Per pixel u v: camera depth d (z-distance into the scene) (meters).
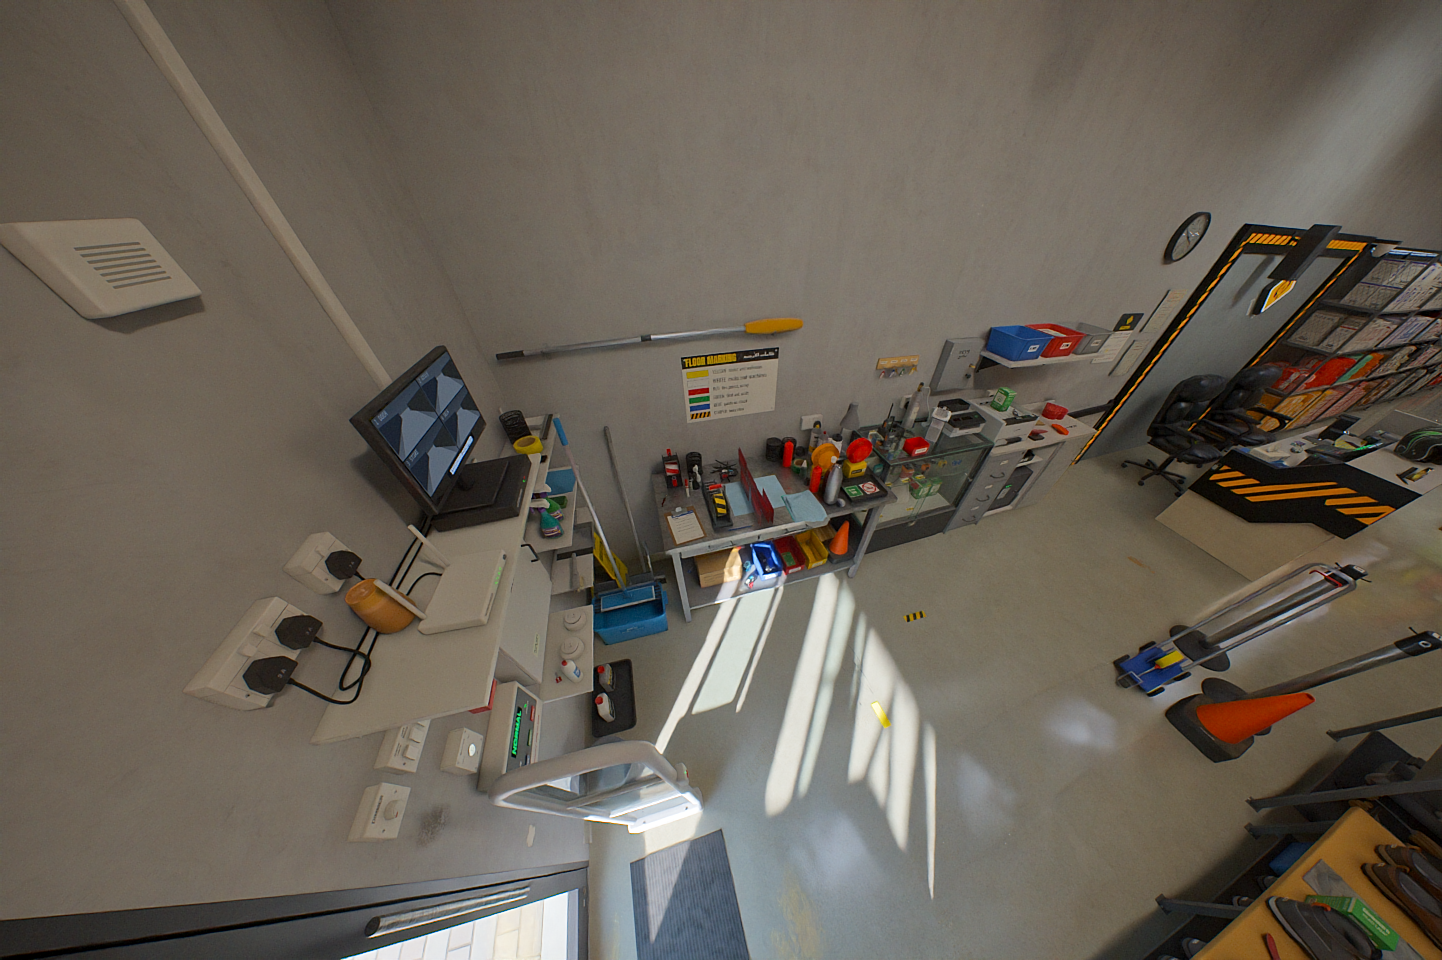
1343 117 1.799
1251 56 1.457
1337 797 1.231
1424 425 2.435
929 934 1.264
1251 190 1.985
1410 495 1.741
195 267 0.474
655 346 1.688
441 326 1.173
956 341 2.100
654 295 1.535
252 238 0.565
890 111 1.297
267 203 0.584
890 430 2.129
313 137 0.721
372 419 0.591
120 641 0.344
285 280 0.620
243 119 0.568
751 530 1.811
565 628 1.607
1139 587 2.473
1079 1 1.189
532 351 1.490
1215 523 2.627
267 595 0.506
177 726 0.375
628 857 1.464
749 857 1.465
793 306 1.742
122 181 0.399
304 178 0.687
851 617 2.374
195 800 0.374
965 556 2.751
